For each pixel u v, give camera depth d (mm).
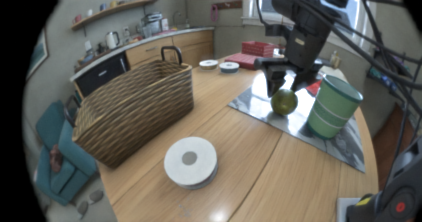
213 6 1110
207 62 461
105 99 202
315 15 86
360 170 141
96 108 186
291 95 213
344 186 130
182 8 1298
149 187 139
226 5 1053
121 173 145
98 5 357
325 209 112
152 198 128
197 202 133
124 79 230
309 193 135
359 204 78
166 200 130
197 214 121
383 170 450
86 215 341
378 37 53
